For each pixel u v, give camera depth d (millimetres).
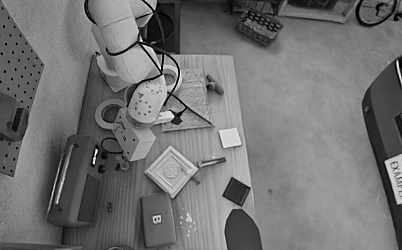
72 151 607
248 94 2011
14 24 415
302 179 1718
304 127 1914
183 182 740
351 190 1706
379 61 2372
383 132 1447
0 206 403
